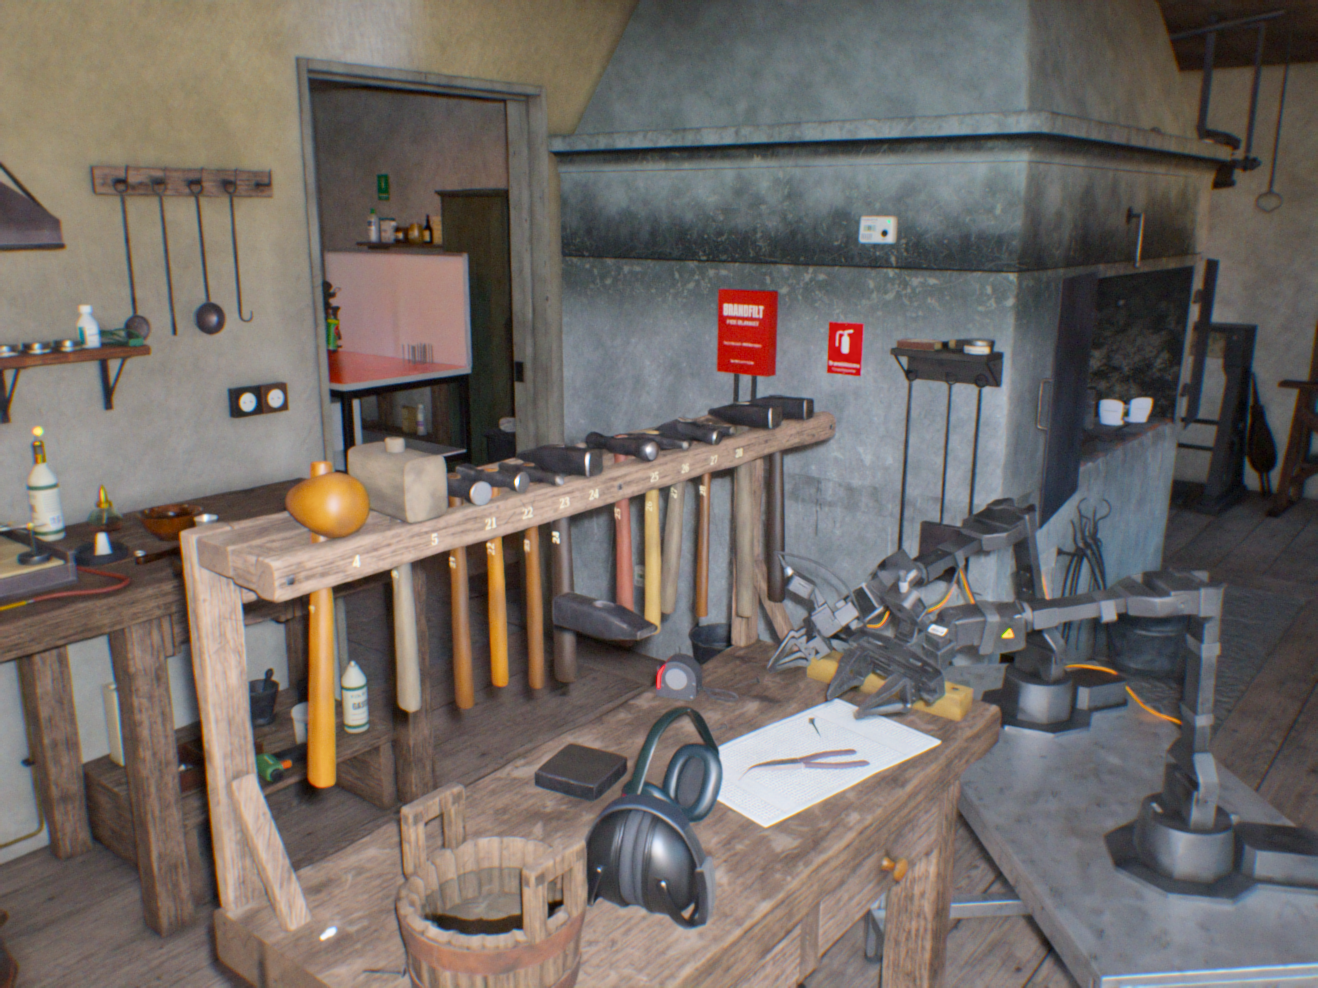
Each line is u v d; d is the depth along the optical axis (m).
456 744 3.544
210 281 3.088
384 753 3.117
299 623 3.357
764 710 1.816
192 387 3.095
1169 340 4.677
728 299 3.655
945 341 3.244
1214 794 1.590
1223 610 4.770
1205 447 6.799
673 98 3.893
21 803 2.905
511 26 3.787
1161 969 1.437
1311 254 6.404
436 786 3.285
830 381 3.543
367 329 7.242
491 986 1.075
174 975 2.470
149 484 3.041
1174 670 4.142
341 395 6.054
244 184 3.096
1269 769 3.404
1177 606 1.518
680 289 3.840
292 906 1.238
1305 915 1.548
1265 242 6.536
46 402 2.799
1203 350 5.047
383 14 3.387
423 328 6.905
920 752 1.675
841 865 1.446
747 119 3.650
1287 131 6.363
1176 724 3.705
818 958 1.505
